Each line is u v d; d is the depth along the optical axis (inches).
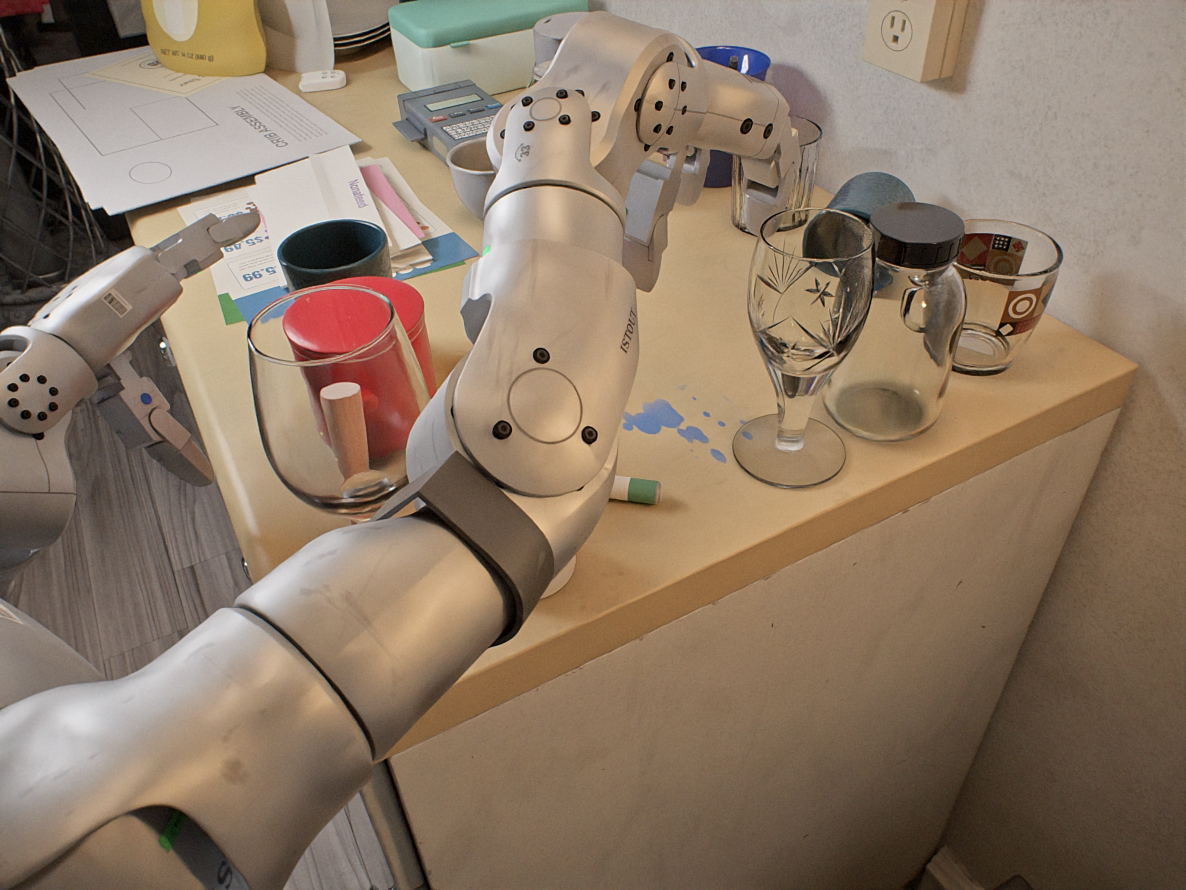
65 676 11.43
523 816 24.10
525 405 12.22
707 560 21.89
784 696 27.77
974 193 30.61
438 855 23.11
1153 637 30.28
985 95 28.94
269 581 10.63
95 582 70.63
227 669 9.60
